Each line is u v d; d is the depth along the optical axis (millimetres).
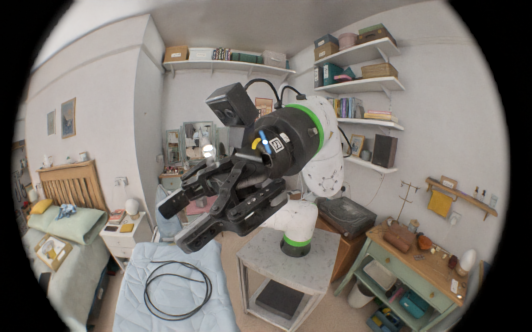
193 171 186
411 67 555
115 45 628
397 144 839
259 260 587
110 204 1029
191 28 1134
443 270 247
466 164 297
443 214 417
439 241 437
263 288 974
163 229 528
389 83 674
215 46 1693
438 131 492
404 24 413
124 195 1081
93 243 643
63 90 443
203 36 1368
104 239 733
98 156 882
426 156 608
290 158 188
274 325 731
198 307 283
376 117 824
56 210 502
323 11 827
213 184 164
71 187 722
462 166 329
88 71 573
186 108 1898
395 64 676
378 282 620
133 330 133
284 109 212
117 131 921
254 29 1307
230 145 170
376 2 444
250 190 156
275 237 740
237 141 161
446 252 331
